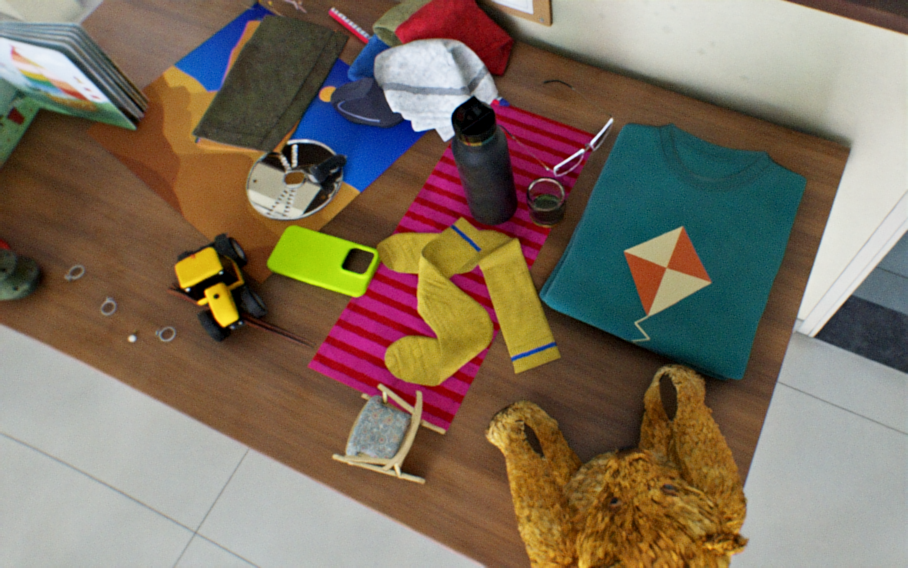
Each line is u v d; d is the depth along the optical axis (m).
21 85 1.096
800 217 1.020
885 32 0.902
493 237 1.016
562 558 0.652
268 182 1.069
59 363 1.741
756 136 1.088
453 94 1.092
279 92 1.137
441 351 0.932
